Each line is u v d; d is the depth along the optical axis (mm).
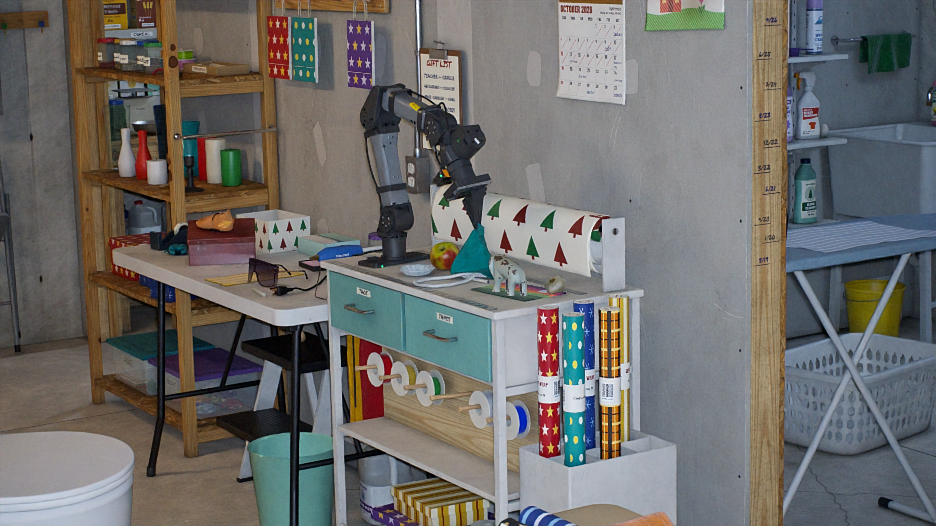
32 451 3884
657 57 4187
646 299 4331
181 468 5821
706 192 4092
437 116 4291
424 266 4406
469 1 4850
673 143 4173
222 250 5332
